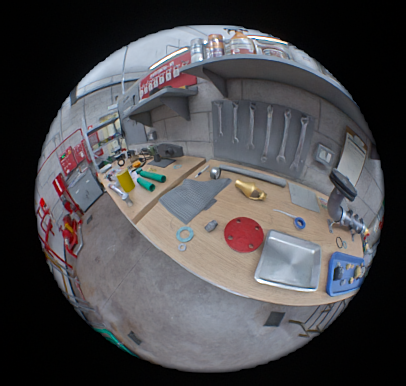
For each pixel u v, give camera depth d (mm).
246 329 415
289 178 509
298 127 312
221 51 108
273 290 173
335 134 191
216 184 483
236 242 277
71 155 854
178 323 496
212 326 486
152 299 665
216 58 129
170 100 398
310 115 236
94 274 642
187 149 754
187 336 376
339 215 195
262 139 457
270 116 328
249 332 377
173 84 407
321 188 404
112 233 1228
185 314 586
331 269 124
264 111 355
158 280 840
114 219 1440
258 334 327
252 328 410
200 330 448
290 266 207
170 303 664
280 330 275
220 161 679
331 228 248
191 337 370
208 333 419
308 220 308
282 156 419
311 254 211
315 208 336
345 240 177
